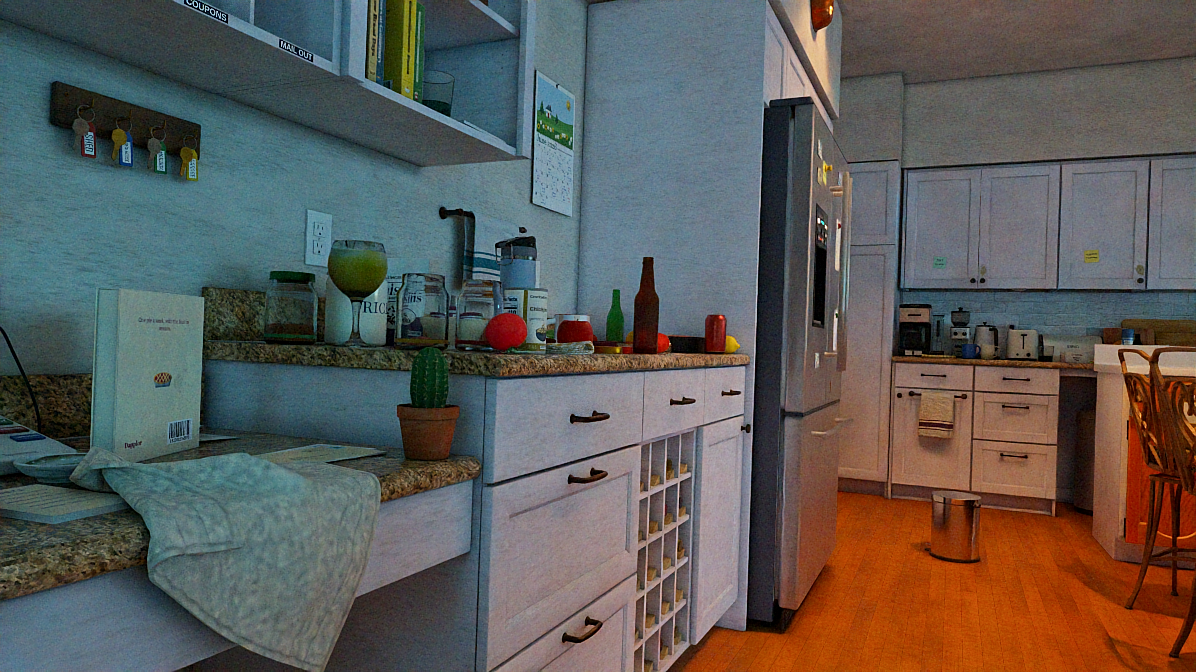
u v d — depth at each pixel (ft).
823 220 9.094
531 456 4.214
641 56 9.078
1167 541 11.507
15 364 3.780
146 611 2.327
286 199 5.273
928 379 16.016
